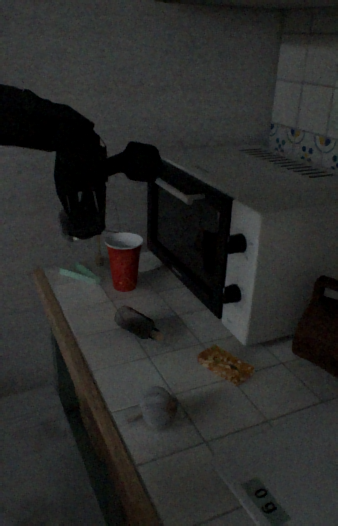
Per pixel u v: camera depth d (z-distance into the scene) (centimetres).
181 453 60.4
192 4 98.0
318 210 72.6
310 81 101.7
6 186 97.7
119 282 97.1
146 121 104.4
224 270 81.1
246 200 74.2
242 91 111.0
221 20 101.9
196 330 86.0
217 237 80.8
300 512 51.2
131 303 94.1
